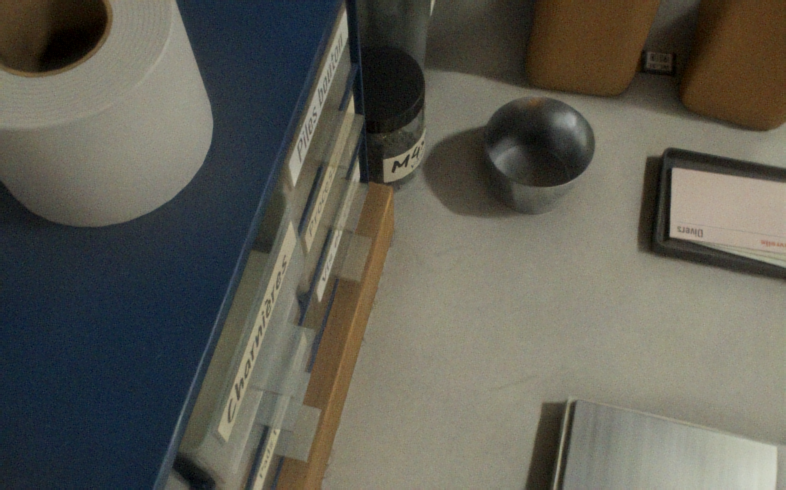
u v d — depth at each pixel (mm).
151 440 253
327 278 443
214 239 284
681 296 538
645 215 565
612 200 571
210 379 328
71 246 283
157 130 261
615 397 508
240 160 298
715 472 463
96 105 238
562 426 486
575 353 521
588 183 577
